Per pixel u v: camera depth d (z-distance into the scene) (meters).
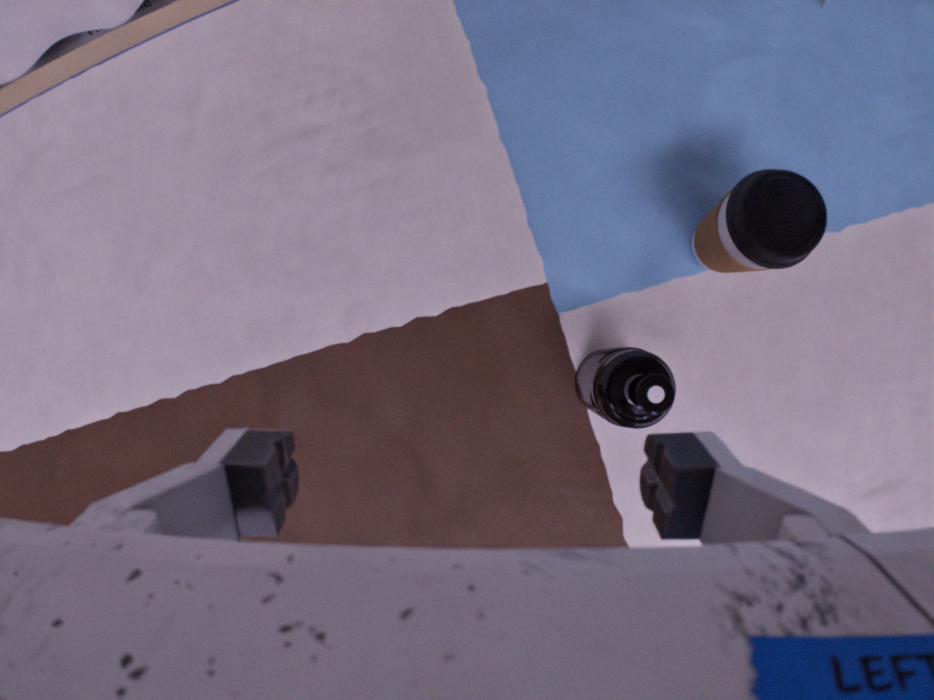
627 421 0.317
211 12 0.444
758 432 0.399
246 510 0.100
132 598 0.053
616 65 0.416
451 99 0.425
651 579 0.057
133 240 0.441
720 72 0.410
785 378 0.399
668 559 0.060
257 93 0.437
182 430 0.432
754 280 0.403
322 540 0.421
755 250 0.304
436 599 0.055
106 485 0.436
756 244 0.301
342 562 0.060
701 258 0.385
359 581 0.057
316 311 0.427
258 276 0.431
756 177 0.302
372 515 0.419
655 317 0.408
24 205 0.452
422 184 0.424
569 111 0.418
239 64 0.440
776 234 0.301
